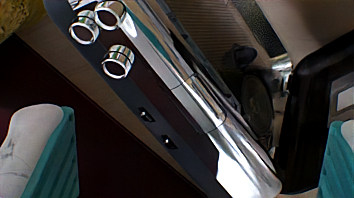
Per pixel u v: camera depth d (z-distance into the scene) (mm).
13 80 275
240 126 180
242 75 217
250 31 233
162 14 158
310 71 249
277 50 250
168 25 159
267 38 246
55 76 296
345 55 237
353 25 234
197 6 201
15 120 118
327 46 242
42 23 277
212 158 184
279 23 243
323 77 240
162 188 323
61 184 116
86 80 299
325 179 128
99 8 146
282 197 332
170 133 180
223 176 190
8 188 97
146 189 314
